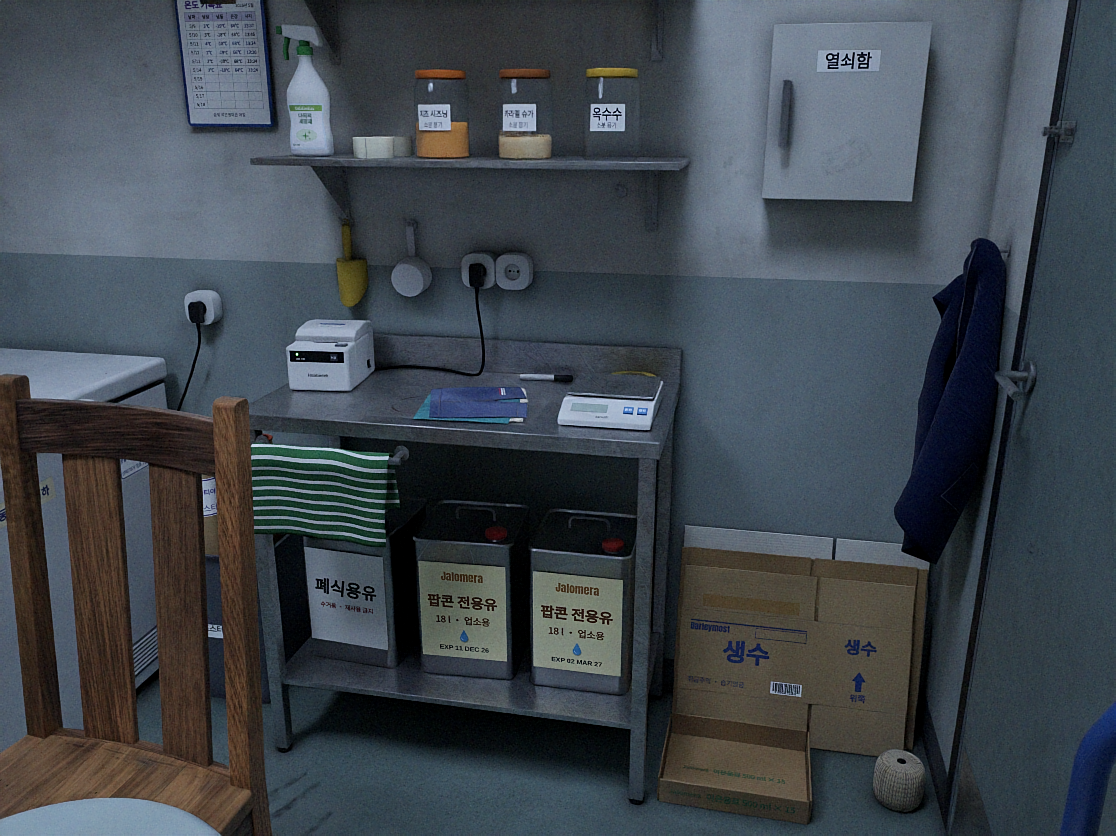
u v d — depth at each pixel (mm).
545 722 2319
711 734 2252
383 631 2158
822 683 2214
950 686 2012
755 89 1962
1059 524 1397
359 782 2107
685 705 2281
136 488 2328
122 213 2357
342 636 2196
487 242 2182
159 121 2262
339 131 2176
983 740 1728
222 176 2271
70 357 2397
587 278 2158
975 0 1830
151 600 2418
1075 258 1404
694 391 2186
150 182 2315
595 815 2008
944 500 1828
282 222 2274
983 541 1821
